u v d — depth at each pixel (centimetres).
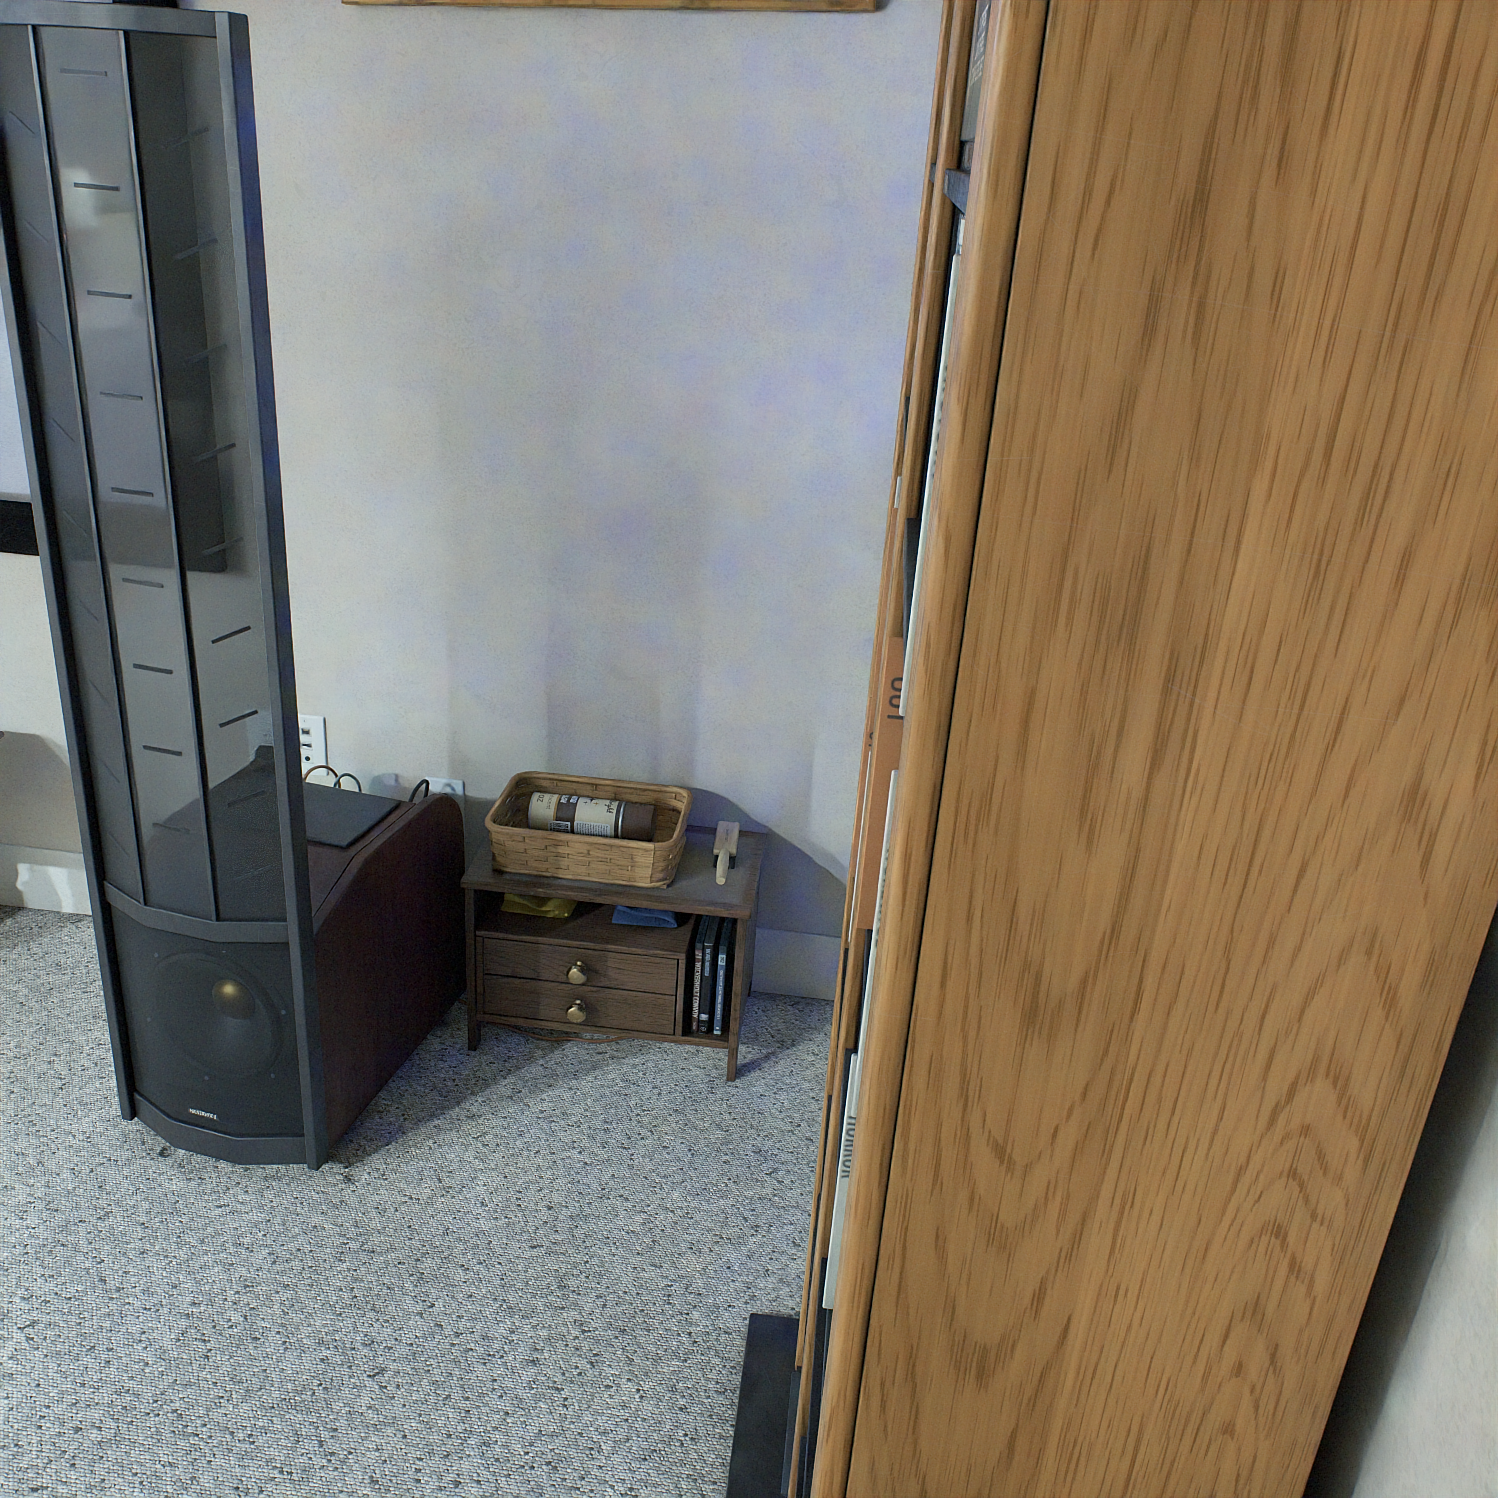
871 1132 46.8
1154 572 38.3
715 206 200.7
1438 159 33.6
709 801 239.1
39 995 236.2
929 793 41.6
